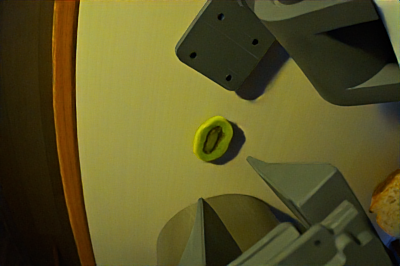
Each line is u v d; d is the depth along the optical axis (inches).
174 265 10.83
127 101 9.81
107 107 9.69
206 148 11.58
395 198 16.01
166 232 12.86
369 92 5.07
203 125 11.02
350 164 15.51
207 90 10.49
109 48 8.63
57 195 45.92
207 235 5.36
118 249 13.72
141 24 8.54
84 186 11.11
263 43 9.65
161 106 10.30
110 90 9.40
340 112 13.05
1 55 30.85
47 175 43.24
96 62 8.73
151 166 11.55
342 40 4.39
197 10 8.81
